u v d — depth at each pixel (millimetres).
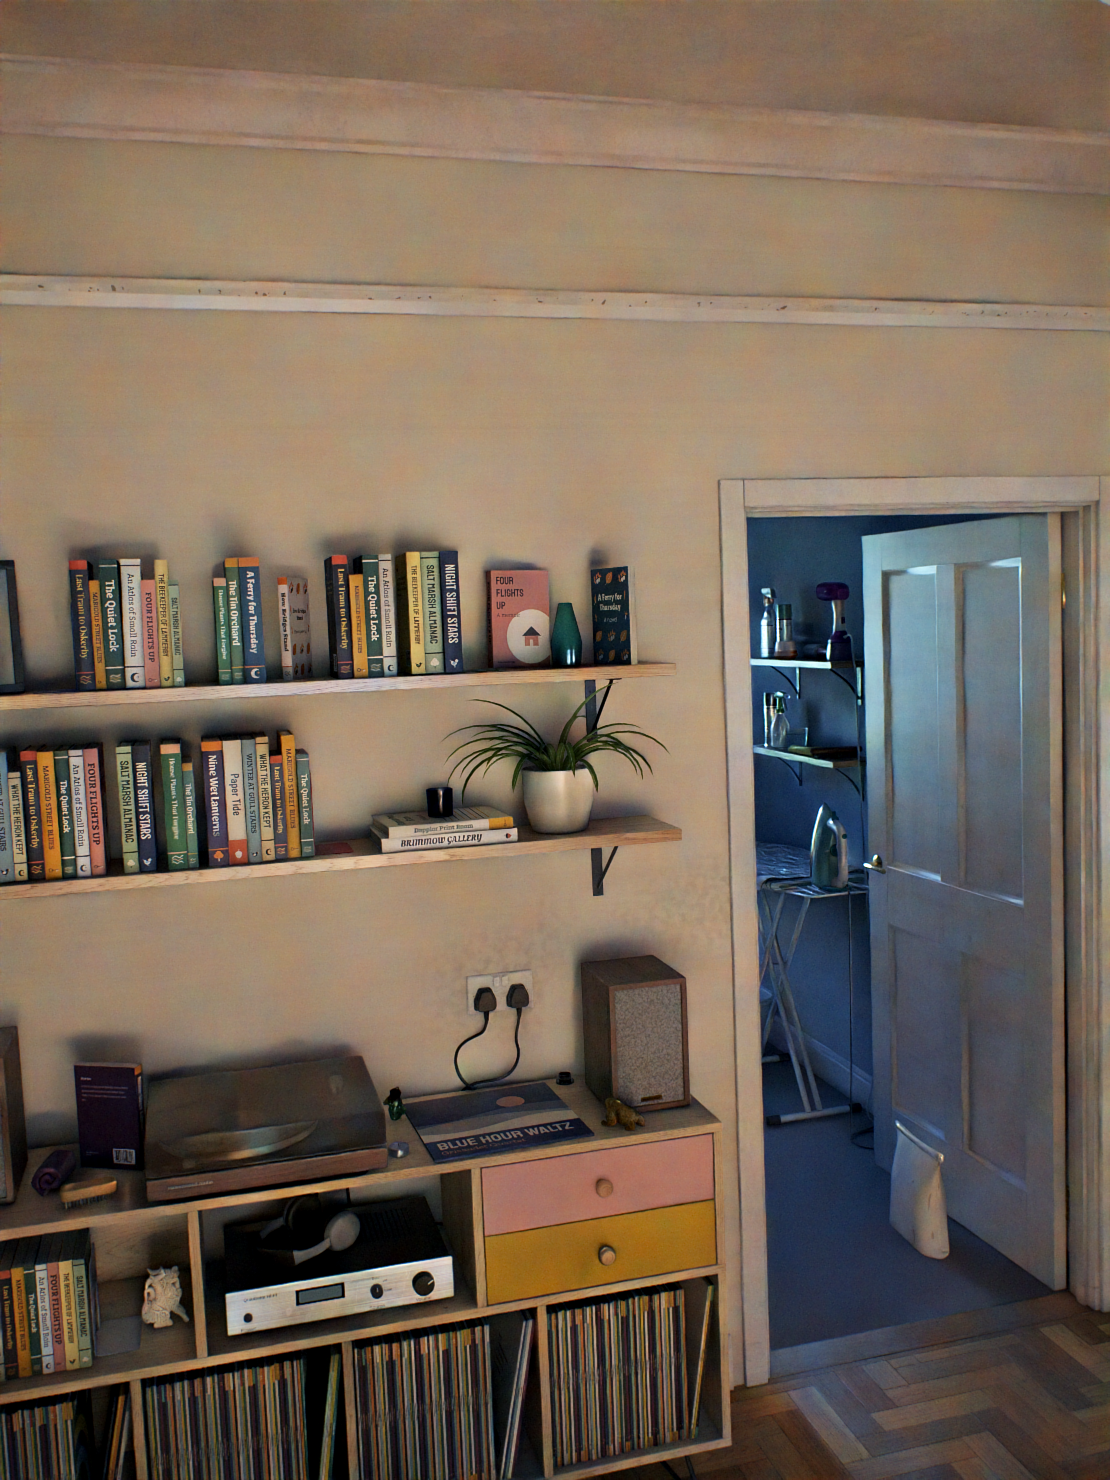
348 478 2703
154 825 2506
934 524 4121
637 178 2822
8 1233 2258
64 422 2549
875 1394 3039
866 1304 3434
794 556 5083
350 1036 2788
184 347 2599
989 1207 3697
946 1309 3394
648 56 2503
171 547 2619
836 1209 3985
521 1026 2889
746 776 2972
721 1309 2637
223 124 2565
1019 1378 3079
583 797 2708
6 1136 2339
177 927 2675
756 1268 3069
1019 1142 3566
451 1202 2713
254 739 2499
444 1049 2845
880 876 4140
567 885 2894
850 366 2987
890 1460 2801
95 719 2604
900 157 2949
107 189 2540
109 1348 2404
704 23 2373
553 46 2443
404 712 2769
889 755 4060
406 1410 2495
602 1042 2692
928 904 3892
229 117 2562
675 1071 2682
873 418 3012
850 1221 3904
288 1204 2632
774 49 2494
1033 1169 3496
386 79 2560
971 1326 3307
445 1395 2514
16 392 2523
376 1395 2481
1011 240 3074
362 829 2763
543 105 2672
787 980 4920
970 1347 3216
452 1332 2511
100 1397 2673
